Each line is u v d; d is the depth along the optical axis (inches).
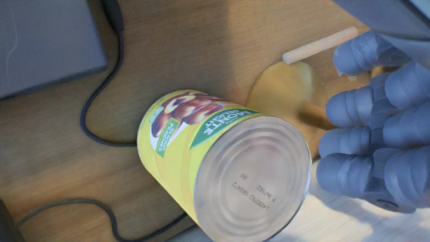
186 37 10.51
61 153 9.59
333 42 12.32
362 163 3.71
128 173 10.60
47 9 7.77
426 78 4.22
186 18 10.39
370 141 4.45
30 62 7.84
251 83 11.94
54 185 9.69
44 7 7.73
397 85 4.58
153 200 11.19
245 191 7.61
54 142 9.44
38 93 9.01
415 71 4.37
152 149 9.23
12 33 7.56
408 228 10.00
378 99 4.90
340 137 4.73
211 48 10.97
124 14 9.56
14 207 9.34
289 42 12.29
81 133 9.72
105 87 9.75
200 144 7.32
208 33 10.81
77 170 9.89
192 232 12.15
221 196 7.38
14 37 7.60
